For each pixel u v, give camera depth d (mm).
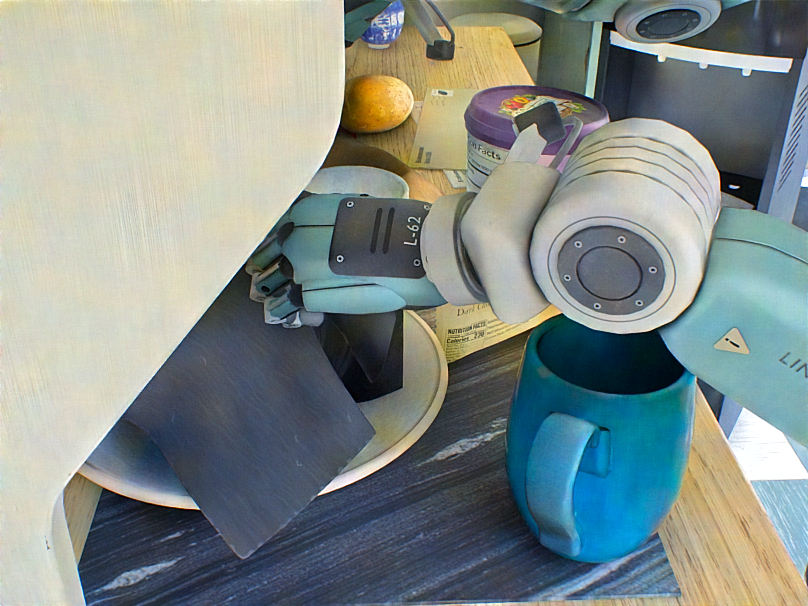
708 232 315
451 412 577
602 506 434
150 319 295
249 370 457
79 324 294
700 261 303
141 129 262
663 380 474
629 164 310
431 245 351
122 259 283
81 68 253
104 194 272
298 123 264
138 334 297
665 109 1648
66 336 296
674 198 302
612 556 462
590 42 2492
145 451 515
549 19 2989
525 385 441
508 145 689
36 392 307
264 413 454
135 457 505
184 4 246
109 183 270
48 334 295
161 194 273
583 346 487
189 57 253
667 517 464
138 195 273
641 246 301
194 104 260
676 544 488
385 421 528
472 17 2862
